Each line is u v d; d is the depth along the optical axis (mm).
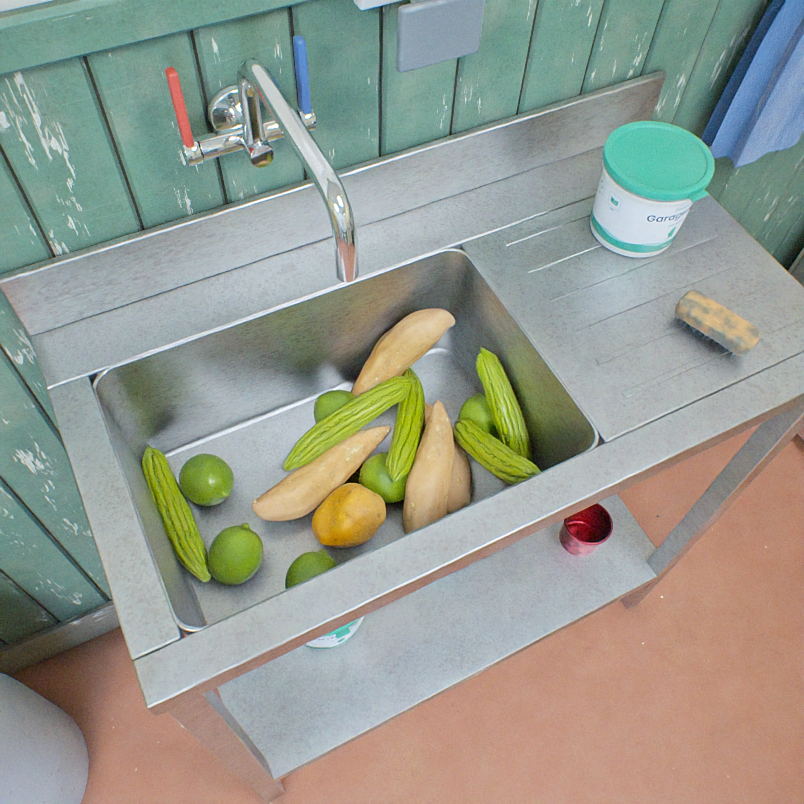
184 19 654
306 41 739
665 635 1582
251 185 845
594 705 1502
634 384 843
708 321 851
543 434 927
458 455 954
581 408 826
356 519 880
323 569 857
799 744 1477
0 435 972
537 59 896
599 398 831
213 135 723
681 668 1547
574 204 993
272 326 904
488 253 941
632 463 789
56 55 628
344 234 564
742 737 1480
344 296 923
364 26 756
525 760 1444
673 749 1464
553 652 1555
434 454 898
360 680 1319
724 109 1096
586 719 1488
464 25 679
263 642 679
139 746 1434
